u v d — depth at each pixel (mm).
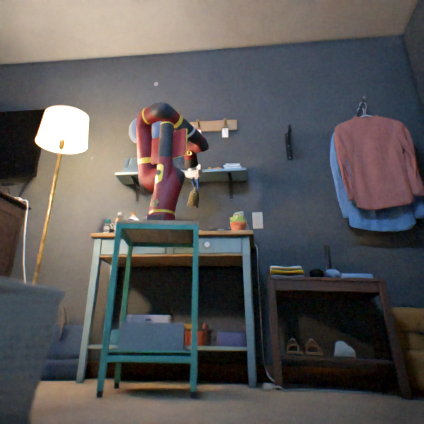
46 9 3266
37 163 3278
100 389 1637
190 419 1162
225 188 3058
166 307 2741
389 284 2630
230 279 2764
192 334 1720
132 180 3096
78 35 3531
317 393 2000
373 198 2682
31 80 3789
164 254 2499
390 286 2624
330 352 2509
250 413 1298
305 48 3536
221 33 3473
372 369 2448
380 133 2869
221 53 3636
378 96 3234
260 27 3401
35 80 3782
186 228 1920
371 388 2401
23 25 3437
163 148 2292
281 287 2275
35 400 1575
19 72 3852
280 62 3506
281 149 3140
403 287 2613
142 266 2826
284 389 2015
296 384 2453
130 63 3724
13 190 3295
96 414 1236
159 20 3347
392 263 2681
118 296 2815
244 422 1140
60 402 1505
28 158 3304
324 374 2455
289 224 2876
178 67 3630
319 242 2796
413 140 3035
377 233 2774
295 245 2807
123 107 3515
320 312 2608
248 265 2399
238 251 2445
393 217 2690
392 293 2606
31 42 3628
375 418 1342
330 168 3020
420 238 2728
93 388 1981
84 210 3133
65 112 2813
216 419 1172
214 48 3651
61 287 2896
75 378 2429
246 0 3139
